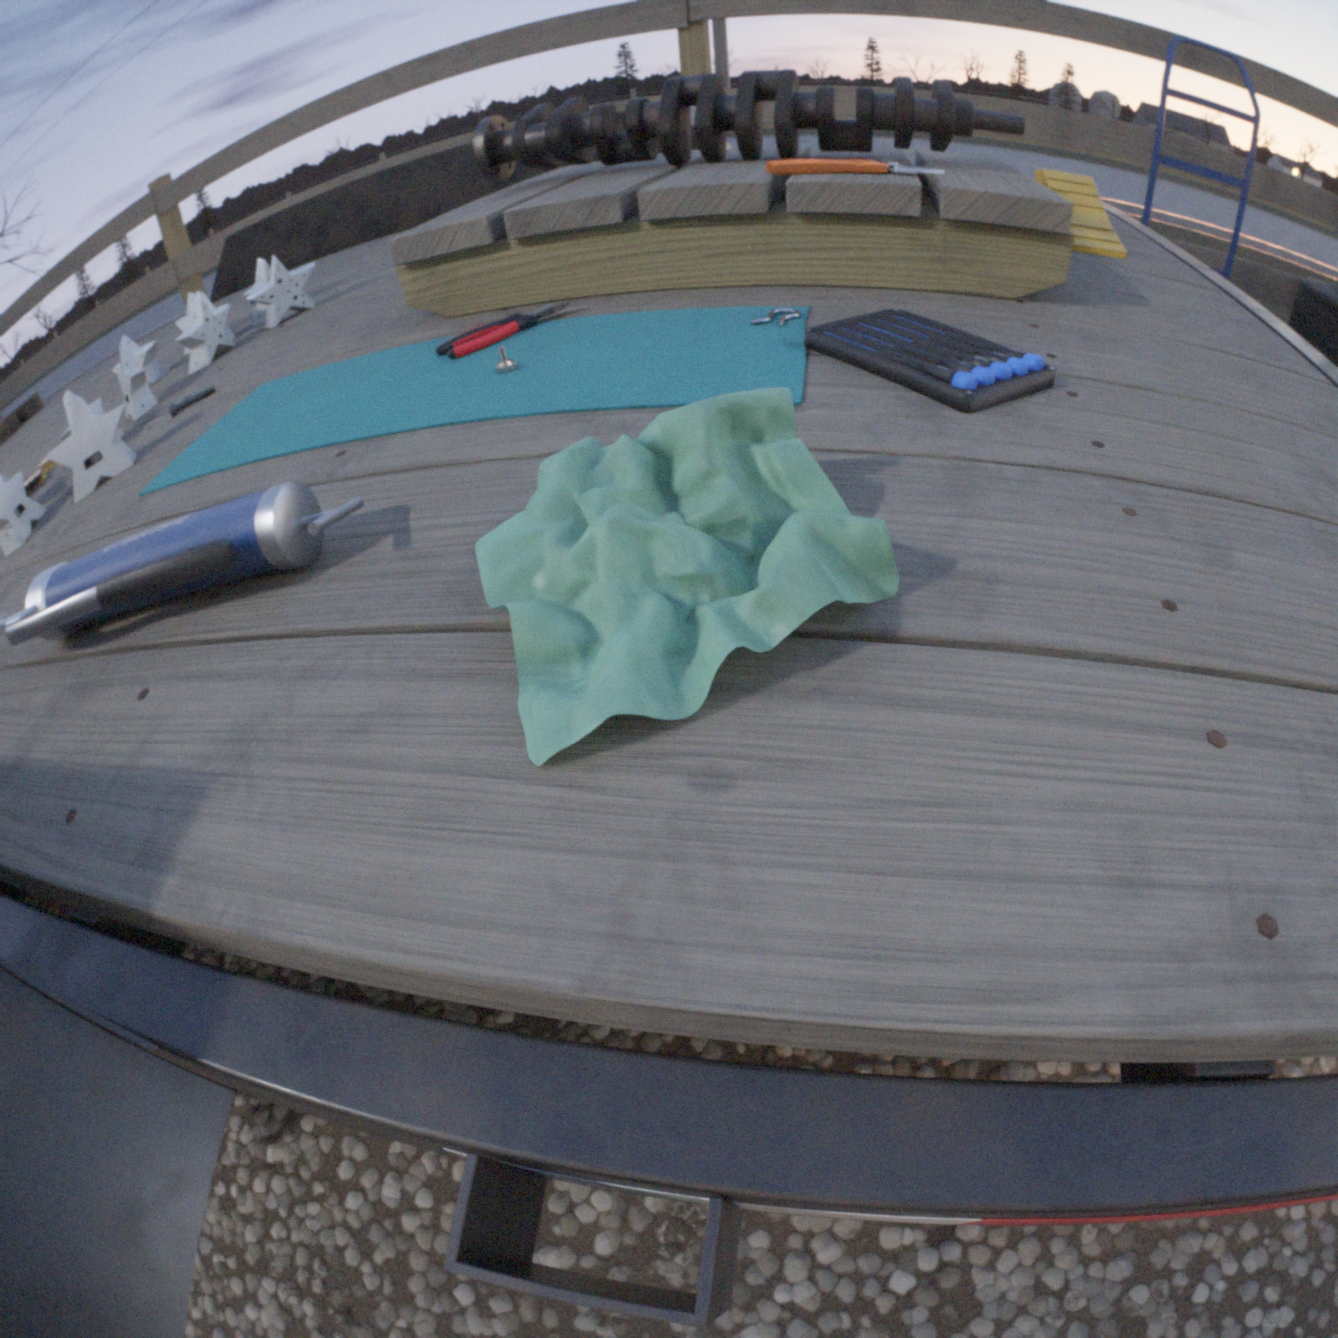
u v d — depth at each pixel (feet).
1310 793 0.883
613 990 0.760
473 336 2.004
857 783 0.909
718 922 0.805
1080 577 1.148
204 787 0.946
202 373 2.685
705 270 2.153
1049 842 0.852
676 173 2.126
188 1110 0.880
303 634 1.167
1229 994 0.727
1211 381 1.773
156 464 1.896
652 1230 2.153
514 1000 0.813
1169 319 2.157
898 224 1.948
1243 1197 0.698
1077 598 1.115
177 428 2.123
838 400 1.560
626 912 0.814
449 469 1.460
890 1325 1.959
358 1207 2.144
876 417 1.502
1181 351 1.923
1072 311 2.094
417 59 4.137
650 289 2.223
